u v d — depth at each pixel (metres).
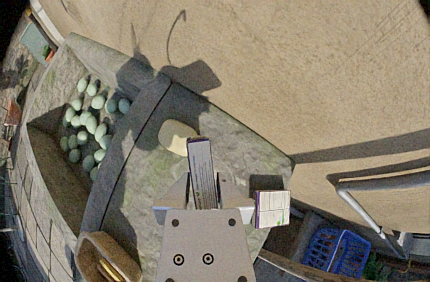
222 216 0.110
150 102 0.306
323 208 0.552
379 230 0.287
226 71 0.217
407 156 0.086
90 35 0.284
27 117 0.193
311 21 0.086
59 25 0.256
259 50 0.151
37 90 0.223
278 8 0.094
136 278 0.200
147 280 0.236
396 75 0.054
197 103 0.323
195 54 0.214
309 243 0.650
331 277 0.187
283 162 0.331
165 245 0.083
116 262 0.178
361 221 0.388
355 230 0.547
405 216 0.145
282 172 0.327
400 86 0.055
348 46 0.079
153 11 0.153
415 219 0.109
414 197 0.096
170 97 0.316
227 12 0.123
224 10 0.122
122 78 0.308
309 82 0.146
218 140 0.316
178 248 0.084
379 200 0.208
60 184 0.287
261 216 0.273
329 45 0.093
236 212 0.115
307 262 0.627
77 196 0.344
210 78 0.255
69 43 0.286
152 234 0.261
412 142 0.069
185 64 0.252
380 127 0.108
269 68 0.167
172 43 0.211
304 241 0.648
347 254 0.629
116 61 0.309
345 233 0.520
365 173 0.190
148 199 0.273
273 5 0.094
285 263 0.350
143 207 0.268
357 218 0.391
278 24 0.109
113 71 0.303
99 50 0.305
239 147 0.321
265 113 0.257
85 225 0.227
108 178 0.262
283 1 0.085
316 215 0.683
